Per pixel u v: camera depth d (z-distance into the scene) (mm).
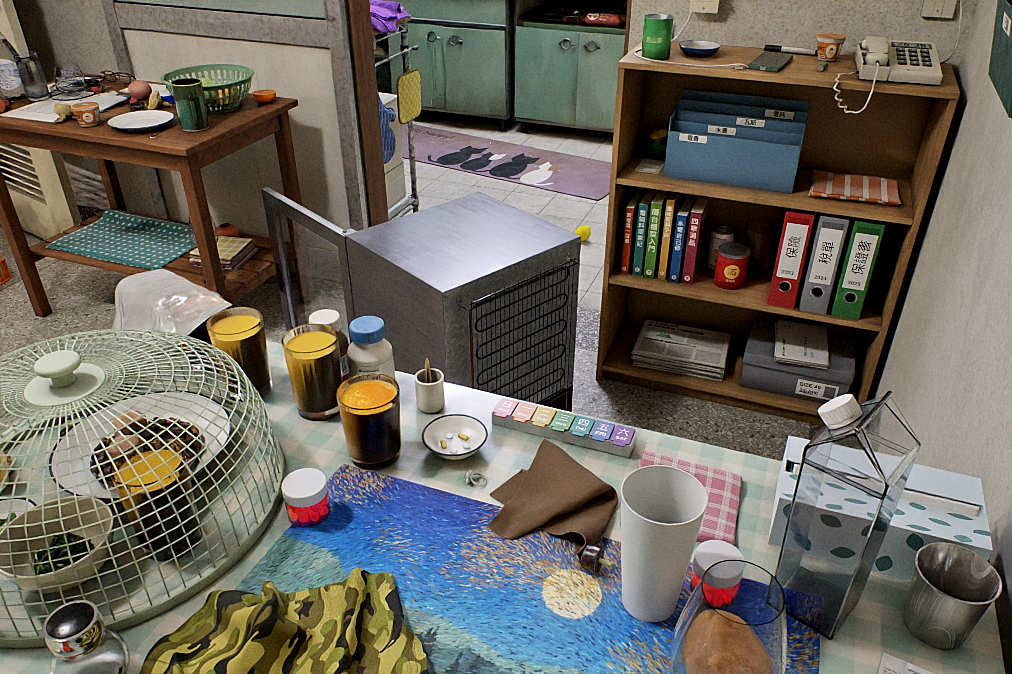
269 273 2601
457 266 1775
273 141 2773
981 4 1808
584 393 2400
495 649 770
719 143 2009
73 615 694
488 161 4108
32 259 2677
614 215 2167
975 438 1114
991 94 1494
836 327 2373
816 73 1839
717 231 2247
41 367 822
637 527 724
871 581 844
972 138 1585
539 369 2020
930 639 770
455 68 4365
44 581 780
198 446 993
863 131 2072
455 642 777
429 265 1778
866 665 758
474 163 4082
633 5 2145
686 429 2255
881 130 2055
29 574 829
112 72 2653
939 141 1770
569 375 2123
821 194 1977
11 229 2584
